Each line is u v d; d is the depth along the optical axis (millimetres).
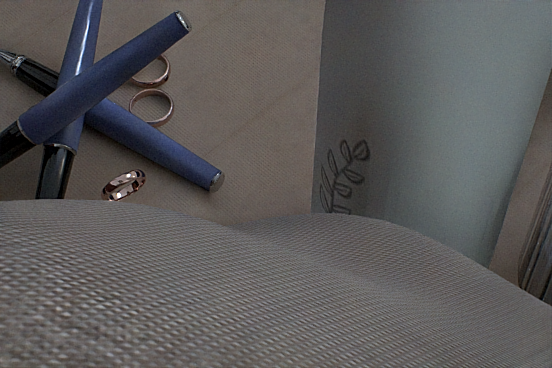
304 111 481
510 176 360
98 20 476
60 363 137
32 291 148
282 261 192
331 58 331
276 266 188
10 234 163
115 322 146
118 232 181
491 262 438
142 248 174
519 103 322
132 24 509
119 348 142
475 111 316
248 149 469
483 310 220
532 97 326
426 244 262
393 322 182
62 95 434
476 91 309
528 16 295
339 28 318
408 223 361
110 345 142
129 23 509
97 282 154
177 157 454
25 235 164
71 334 142
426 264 246
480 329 204
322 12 515
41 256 157
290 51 501
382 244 257
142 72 492
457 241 372
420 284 231
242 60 497
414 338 178
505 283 251
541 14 298
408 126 323
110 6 515
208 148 469
